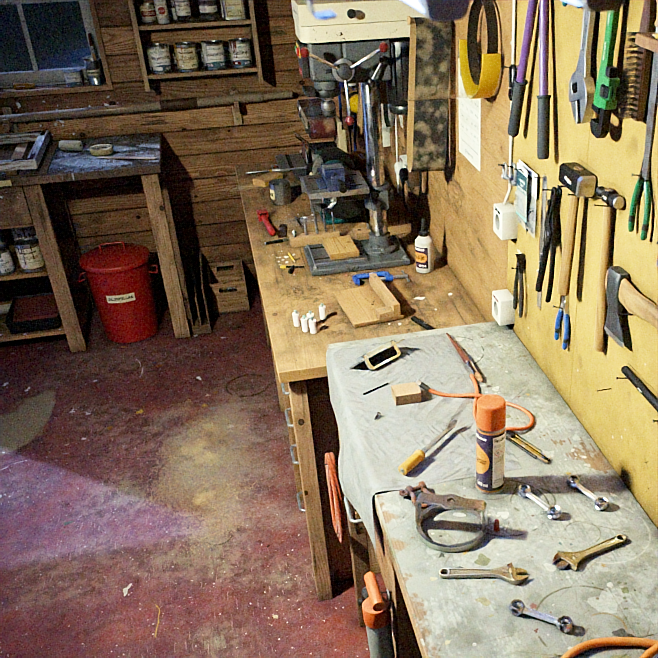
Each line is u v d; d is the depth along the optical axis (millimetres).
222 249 4724
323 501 2677
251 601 2796
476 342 2218
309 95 2562
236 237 4709
